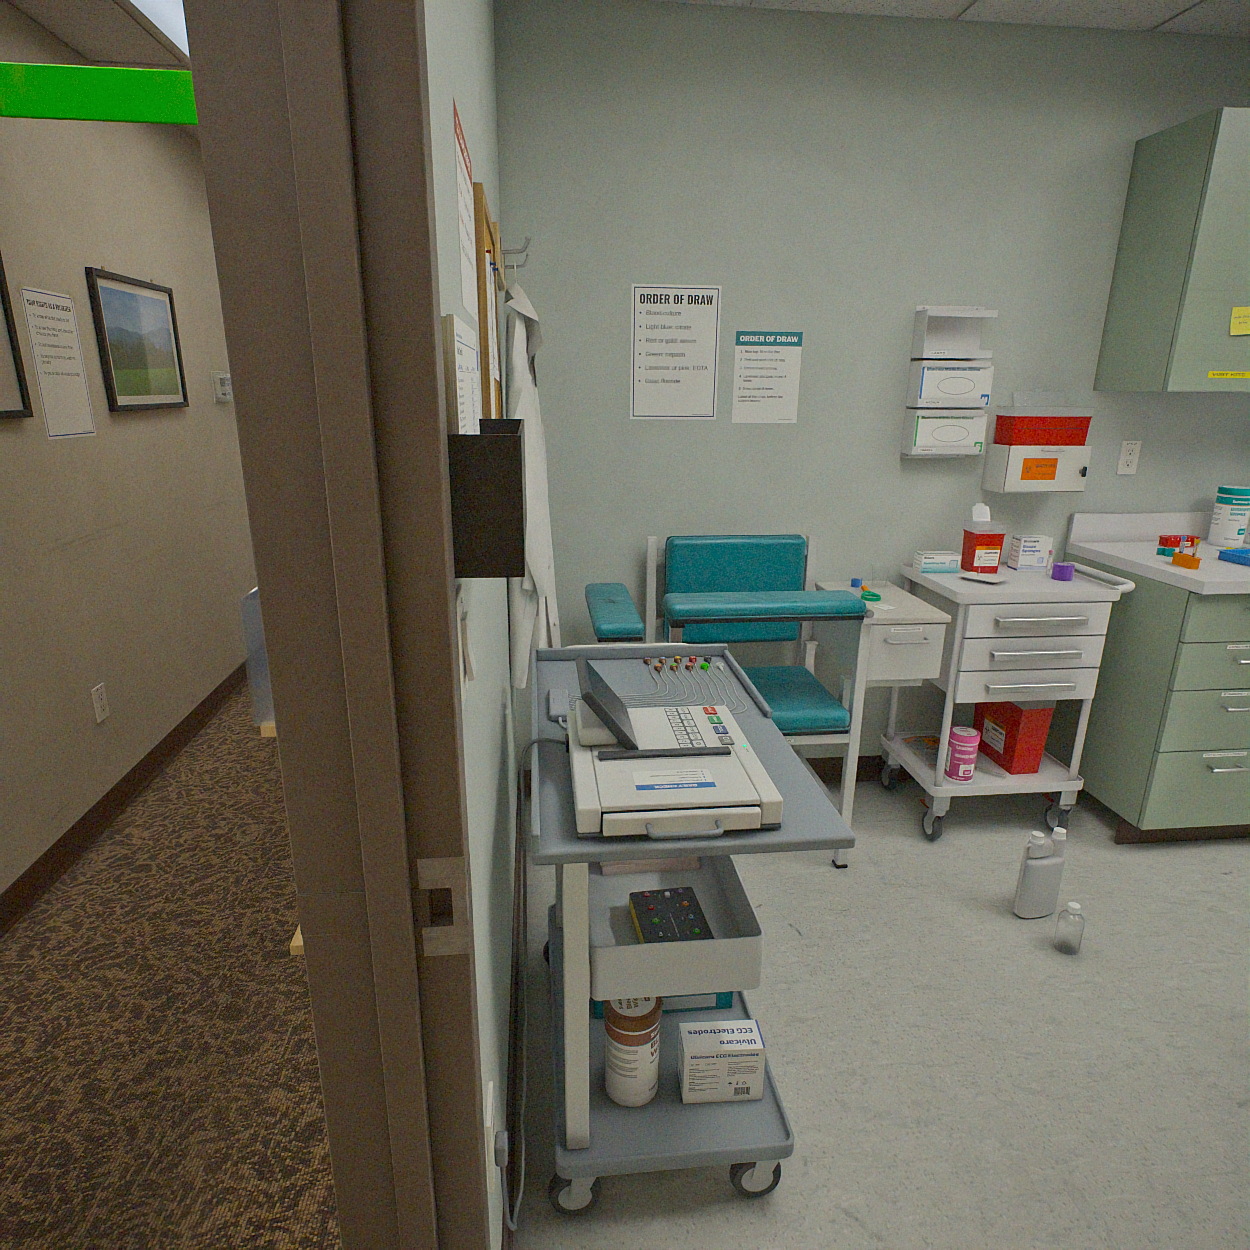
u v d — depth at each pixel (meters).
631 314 2.458
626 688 1.717
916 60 2.339
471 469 0.672
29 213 2.339
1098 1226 1.420
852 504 2.711
